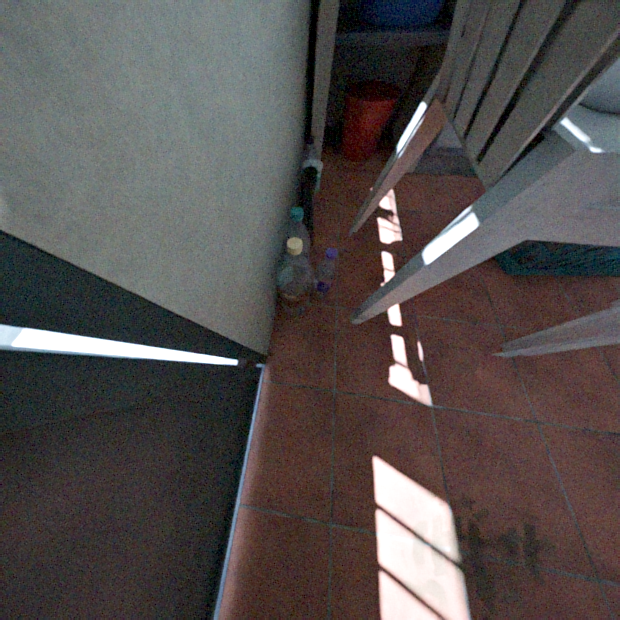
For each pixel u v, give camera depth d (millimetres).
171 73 103
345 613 336
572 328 392
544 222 200
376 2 575
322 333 572
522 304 598
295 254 311
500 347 539
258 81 231
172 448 160
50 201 61
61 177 63
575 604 334
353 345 553
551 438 442
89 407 81
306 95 784
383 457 434
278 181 419
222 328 209
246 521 392
